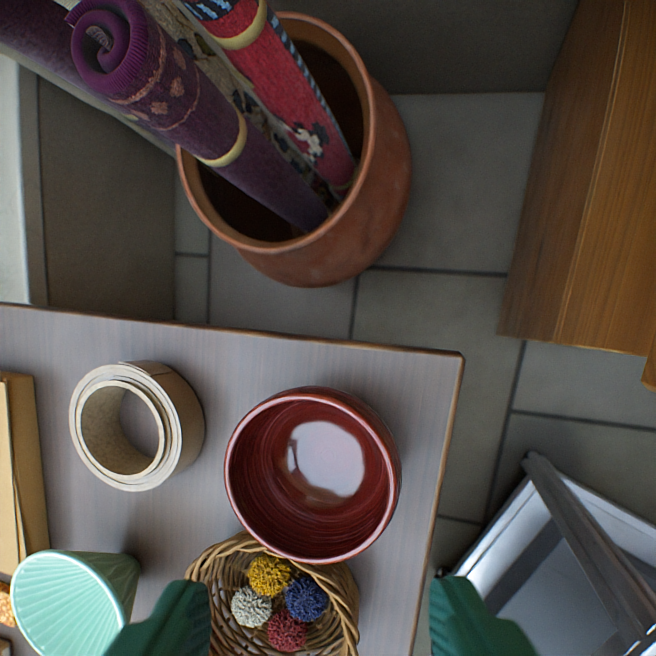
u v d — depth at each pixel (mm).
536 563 894
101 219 938
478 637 105
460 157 974
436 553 1196
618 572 529
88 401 371
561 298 462
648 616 450
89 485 448
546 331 503
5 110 729
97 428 393
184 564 439
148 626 111
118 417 418
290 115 554
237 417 385
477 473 1118
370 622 396
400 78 910
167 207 1140
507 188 964
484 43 769
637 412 994
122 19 331
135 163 1008
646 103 312
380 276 1073
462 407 1091
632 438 1009
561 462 1060
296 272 791
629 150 334
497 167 960
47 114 780
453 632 109
